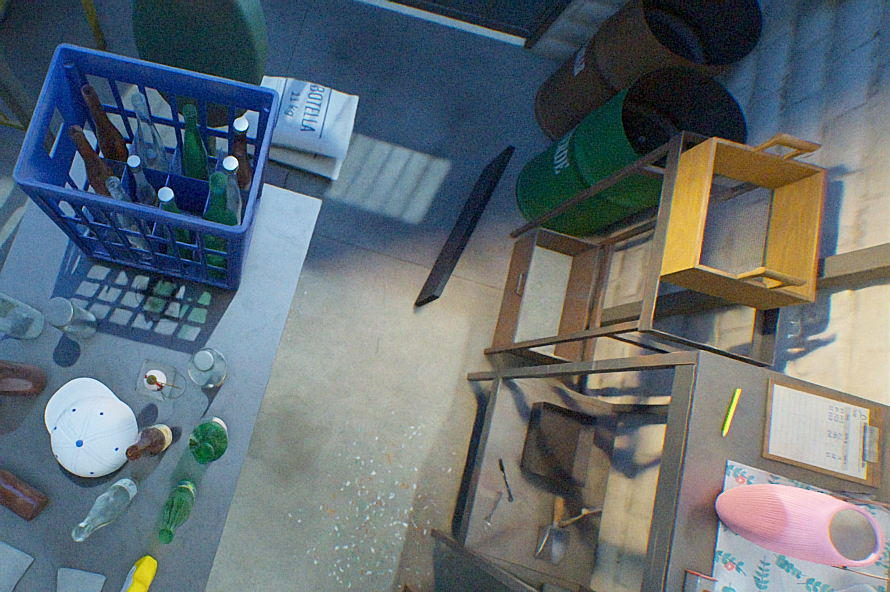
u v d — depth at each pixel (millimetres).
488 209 1680
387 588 1468
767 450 776
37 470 704
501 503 1320
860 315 909
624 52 1370
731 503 733
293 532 1492
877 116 984
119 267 757
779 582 744
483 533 1307
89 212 772
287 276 757
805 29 1191
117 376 728
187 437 714
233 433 716
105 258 737
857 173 987
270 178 1579
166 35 603
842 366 913
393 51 1781
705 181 954
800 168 968
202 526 693
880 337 870
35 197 527
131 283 753
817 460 773
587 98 1530
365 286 1628
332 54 1777
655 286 984
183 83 529
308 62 1770
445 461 1533
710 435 782
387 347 1594
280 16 1801
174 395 724
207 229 493
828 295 969
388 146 1716
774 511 661
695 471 772
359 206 1677
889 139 949
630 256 1533
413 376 1578
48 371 728
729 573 745
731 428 784
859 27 1068
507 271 1642
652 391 1301
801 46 1188
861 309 911
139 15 583
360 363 1584
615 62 1404
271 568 1474
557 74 1655
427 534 1495
